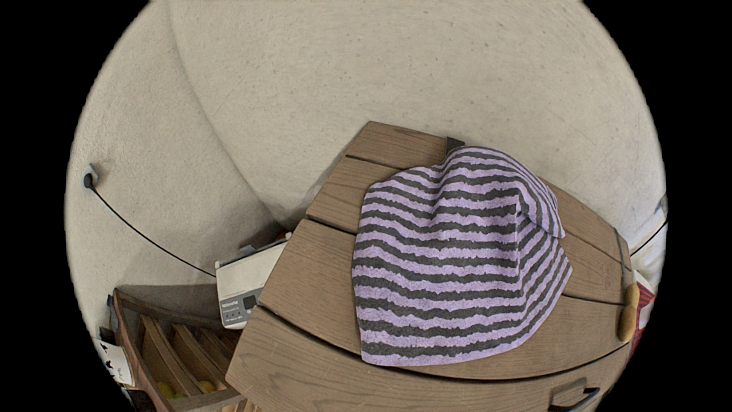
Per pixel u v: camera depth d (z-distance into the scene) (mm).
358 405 86
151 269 316
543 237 136
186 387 145
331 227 173
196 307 535
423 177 183
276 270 147
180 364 204
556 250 135
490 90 174
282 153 472
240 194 734
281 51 217
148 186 286
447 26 128
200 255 562
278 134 410
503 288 121
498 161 140
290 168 522
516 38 95
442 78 193
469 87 186
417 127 277
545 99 133
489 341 102
